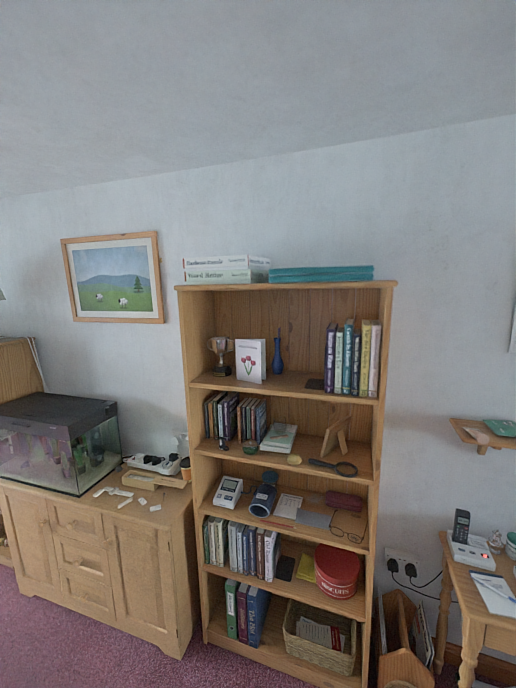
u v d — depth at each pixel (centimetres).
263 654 144.7
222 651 152.5
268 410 147.0
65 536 158.4
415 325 121.4
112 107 88.8
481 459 124.1
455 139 105.3
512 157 101.7
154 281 154.8
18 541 174.2
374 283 93.7
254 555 137.8
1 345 171.5
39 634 162.8
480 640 103.3
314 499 142.8
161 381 168.2
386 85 82.1
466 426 116.5
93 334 176.8
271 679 141.7
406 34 65.4
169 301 155.6
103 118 94.5
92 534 151.7
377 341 100.9
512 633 99.5
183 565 147.2
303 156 121.5
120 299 164.0
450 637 145.1
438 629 137.7
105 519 145.0
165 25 61.4
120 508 142.1
